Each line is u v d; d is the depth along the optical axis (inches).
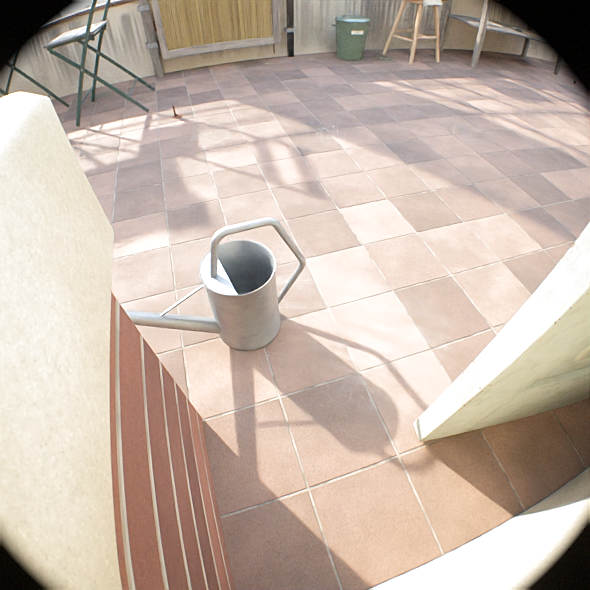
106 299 10.00
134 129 63.32
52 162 7.99
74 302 7.74
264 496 24.04
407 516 22.84
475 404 18.98
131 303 35.65
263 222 24.39
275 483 24.60
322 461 25.51
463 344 31.60
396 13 90.15
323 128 60.35
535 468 24.20
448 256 39.04
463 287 36.02
